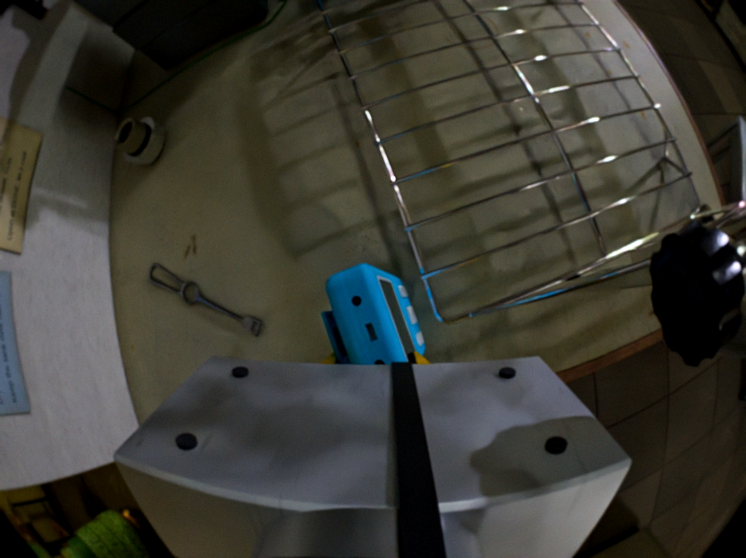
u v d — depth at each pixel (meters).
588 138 0.262
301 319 0.299
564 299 0.256
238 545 0.060
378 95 0.307
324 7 0.304
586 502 0.055
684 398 0.791
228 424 0.083
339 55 0.292
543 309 0.259
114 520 0.980
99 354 0.311
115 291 0.355
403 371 0.117
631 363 0.878
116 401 0.312
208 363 0.119
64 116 0.283
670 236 0.058
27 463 0.135
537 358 0.121
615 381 0.885
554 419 0.080
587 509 0.056
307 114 0.320
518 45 0.284
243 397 0.098
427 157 0.292
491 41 0.290
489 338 0.266
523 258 0.267
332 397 0.101
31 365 0.199
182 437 0.071
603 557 0.667
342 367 0.122
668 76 0.241
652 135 0.246
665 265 0.062
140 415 0.332
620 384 0.879
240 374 0.110
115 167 0.381
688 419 0.767
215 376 0.110
